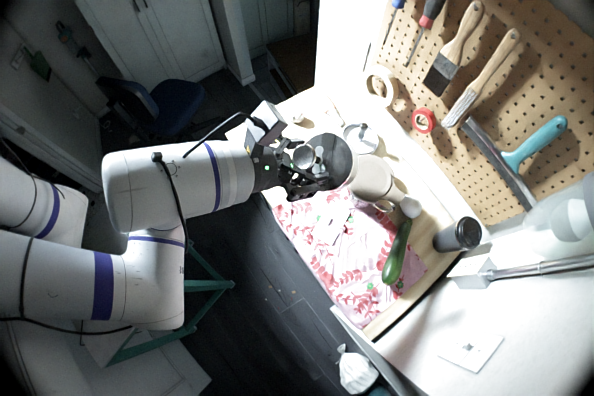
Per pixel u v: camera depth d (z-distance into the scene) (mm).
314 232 636
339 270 599
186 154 250
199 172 260
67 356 445
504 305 278
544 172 302
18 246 136
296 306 1348
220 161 282
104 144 1815
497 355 201
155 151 240
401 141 705
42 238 344
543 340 156
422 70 464
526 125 302
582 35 144
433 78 413
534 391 114
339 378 1153
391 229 643
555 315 168
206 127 1862
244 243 1501
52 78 1203
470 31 284
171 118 1299
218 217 1566
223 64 2059
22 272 127
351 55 659
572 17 149
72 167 1235
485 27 276
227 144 310
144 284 259
